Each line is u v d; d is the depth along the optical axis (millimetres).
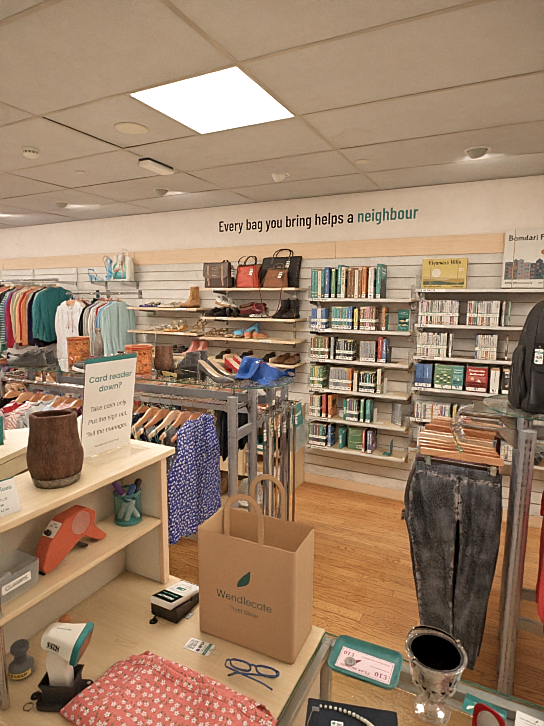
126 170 3379
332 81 1964
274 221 4428
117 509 1422
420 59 1774
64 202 4497
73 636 996
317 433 4245
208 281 4513
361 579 3002
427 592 2159
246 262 4602
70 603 1331
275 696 1045
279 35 1621
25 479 1165
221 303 4496
